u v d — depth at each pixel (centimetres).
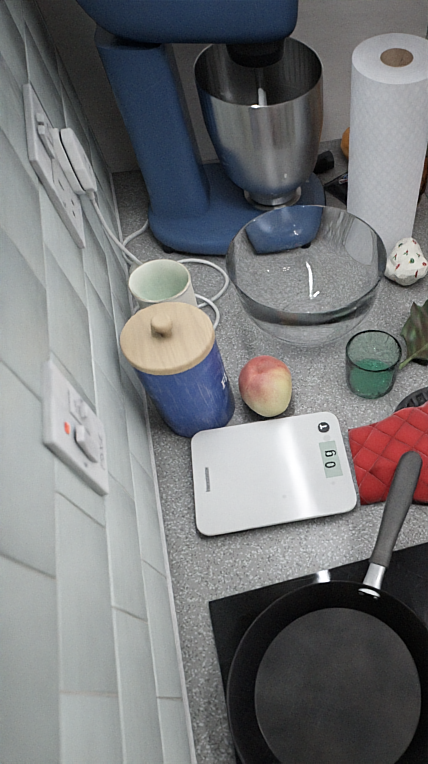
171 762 40.1
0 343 29.9
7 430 27.9
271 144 65.0
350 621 50.6
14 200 39.0
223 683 48.3
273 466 58.2
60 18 71.6
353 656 49.0
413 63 57.5
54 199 48.3
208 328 51.8
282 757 44.9
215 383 55.6
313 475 57.6
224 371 57.6
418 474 51.1
